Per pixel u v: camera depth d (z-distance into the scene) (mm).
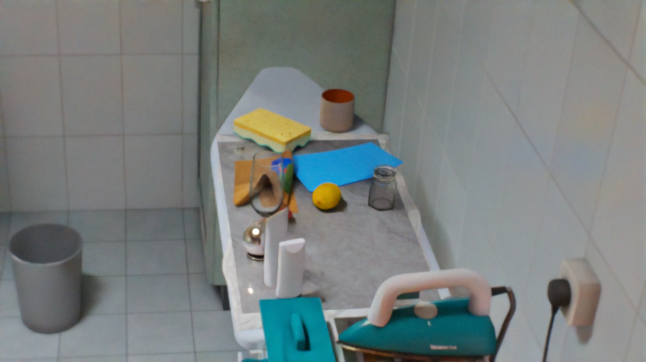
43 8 3510
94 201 3909
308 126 2651
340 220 2302
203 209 3656
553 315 1781
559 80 1870
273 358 1730
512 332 2139
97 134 3773
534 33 1982
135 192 3914
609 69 1669
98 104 3715
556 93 1885
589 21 1738
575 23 1794
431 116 2694
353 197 2383
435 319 1777
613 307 1674
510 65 2115
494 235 2236
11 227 3801
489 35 2236
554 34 1887
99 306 3461
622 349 1644
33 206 3882
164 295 3532
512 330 2138
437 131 2644
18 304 3442
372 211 2340
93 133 3769
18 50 3572
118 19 3568
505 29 2138
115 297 3506
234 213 2299
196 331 3389
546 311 1955
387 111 3166
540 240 1978
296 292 2036
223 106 3110
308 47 3054
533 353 2025
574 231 1821
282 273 2005
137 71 3674
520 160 2073
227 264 2147
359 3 3008
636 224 1590
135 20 3579
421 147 2797
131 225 3860
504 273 2179
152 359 3264
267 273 2073
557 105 1882
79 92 3682
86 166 3831
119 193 3907
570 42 1818
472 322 1779
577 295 1717
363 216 2321
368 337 1777
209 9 3176
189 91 3740
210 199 3266
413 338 1769
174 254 3728
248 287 2085
